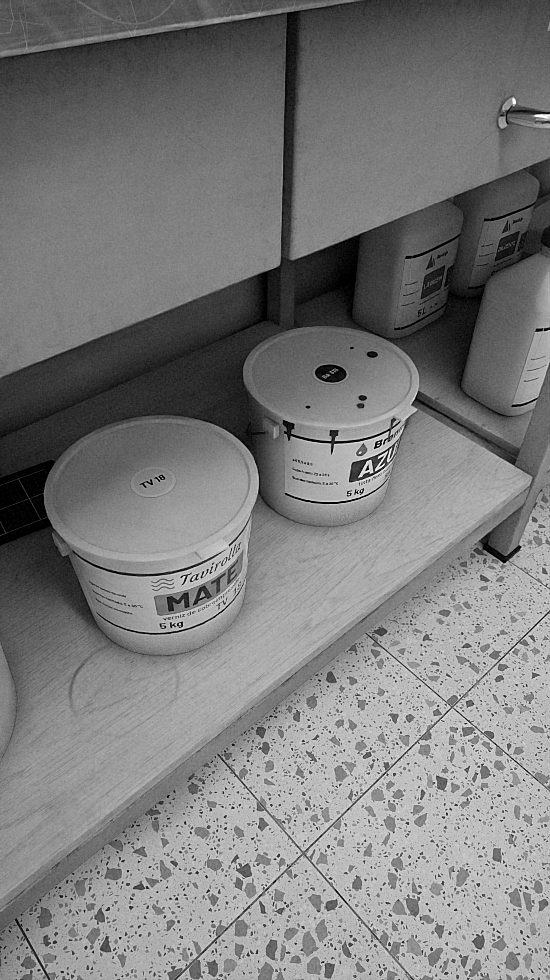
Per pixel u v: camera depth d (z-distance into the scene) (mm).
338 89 387
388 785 930
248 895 832
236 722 797
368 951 793
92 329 361
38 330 340
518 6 452
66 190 312
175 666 826
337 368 938
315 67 369
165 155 336
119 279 356
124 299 365
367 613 903
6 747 747
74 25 250
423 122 450
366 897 833
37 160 296
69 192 313
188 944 794
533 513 1304
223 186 369
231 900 828
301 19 348
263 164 379
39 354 348
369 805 911
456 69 444
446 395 1229
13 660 828
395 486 1058
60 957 783
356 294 1359
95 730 767
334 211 437
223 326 1385
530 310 1054
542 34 485
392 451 941
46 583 912
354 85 394
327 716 1000
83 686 805
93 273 344
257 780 931
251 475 778
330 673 1051
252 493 757
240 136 360
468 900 832
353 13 367
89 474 779
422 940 802
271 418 878
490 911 824
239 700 796
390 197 467
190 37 313
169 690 803
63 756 745
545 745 975
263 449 944
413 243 1223
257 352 958
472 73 457
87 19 252
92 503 746
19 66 272
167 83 317
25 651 837
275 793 919
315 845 874
